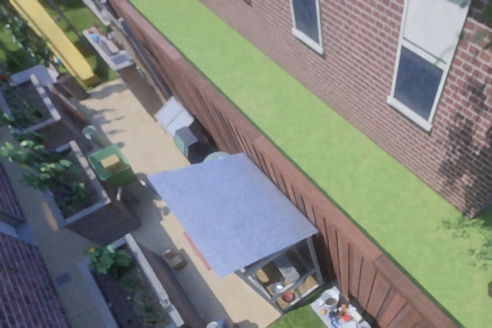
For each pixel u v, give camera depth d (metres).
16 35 4.274
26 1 4.784
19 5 4.749
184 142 3.323
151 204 4.251
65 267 3.823
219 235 2.084
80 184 3.346
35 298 3.291
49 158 3.534
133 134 4.888
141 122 5.013
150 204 4.251
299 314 3.510
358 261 2.044
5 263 3.262
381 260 1.702
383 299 2.153
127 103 5.234
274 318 3.493
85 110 5.166
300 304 3.564
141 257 3.174
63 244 3.975
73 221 3.401
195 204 2.203
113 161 3.840
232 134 2.734
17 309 2.978
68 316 3.534
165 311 2.981
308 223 2.342
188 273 3.764
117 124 4.999
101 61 5.796
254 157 2.605
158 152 4.701
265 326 3.453
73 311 3.561
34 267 3.627
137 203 4.234
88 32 4.516
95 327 3.472
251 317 3.502
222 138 3.329
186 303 3.437
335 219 1.830
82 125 4.998
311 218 2.342
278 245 2.130
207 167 2.466
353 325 2.633
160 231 4.047
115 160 3.850
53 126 4.211
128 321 2.955
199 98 2.924
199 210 2.166
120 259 3.035
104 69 5.648
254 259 2.026
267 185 2.503
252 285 2.389
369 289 2.304
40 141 3.624
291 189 2.271
